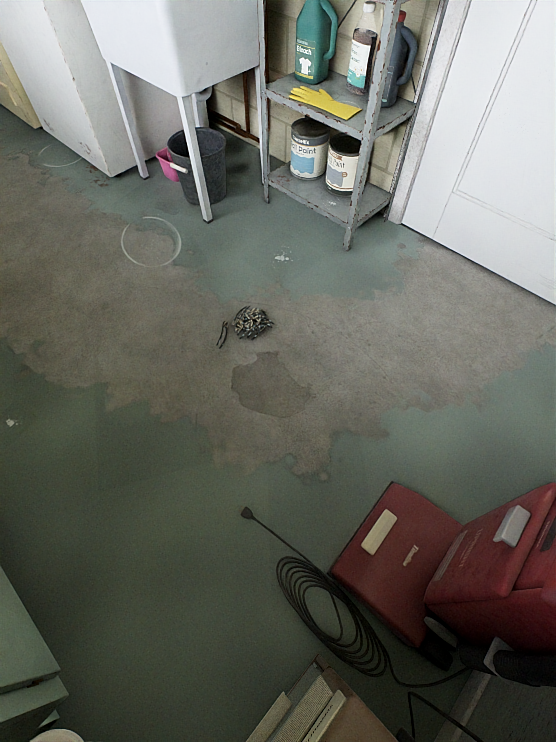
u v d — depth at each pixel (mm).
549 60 1106
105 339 1444
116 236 1754
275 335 1453
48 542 1071
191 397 1313
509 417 1272
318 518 1104
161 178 1994
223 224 1797
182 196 1912
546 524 538
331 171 1633
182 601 996
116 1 1257
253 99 1951
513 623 538
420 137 1471
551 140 1217
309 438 1234
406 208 1721
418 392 1322
